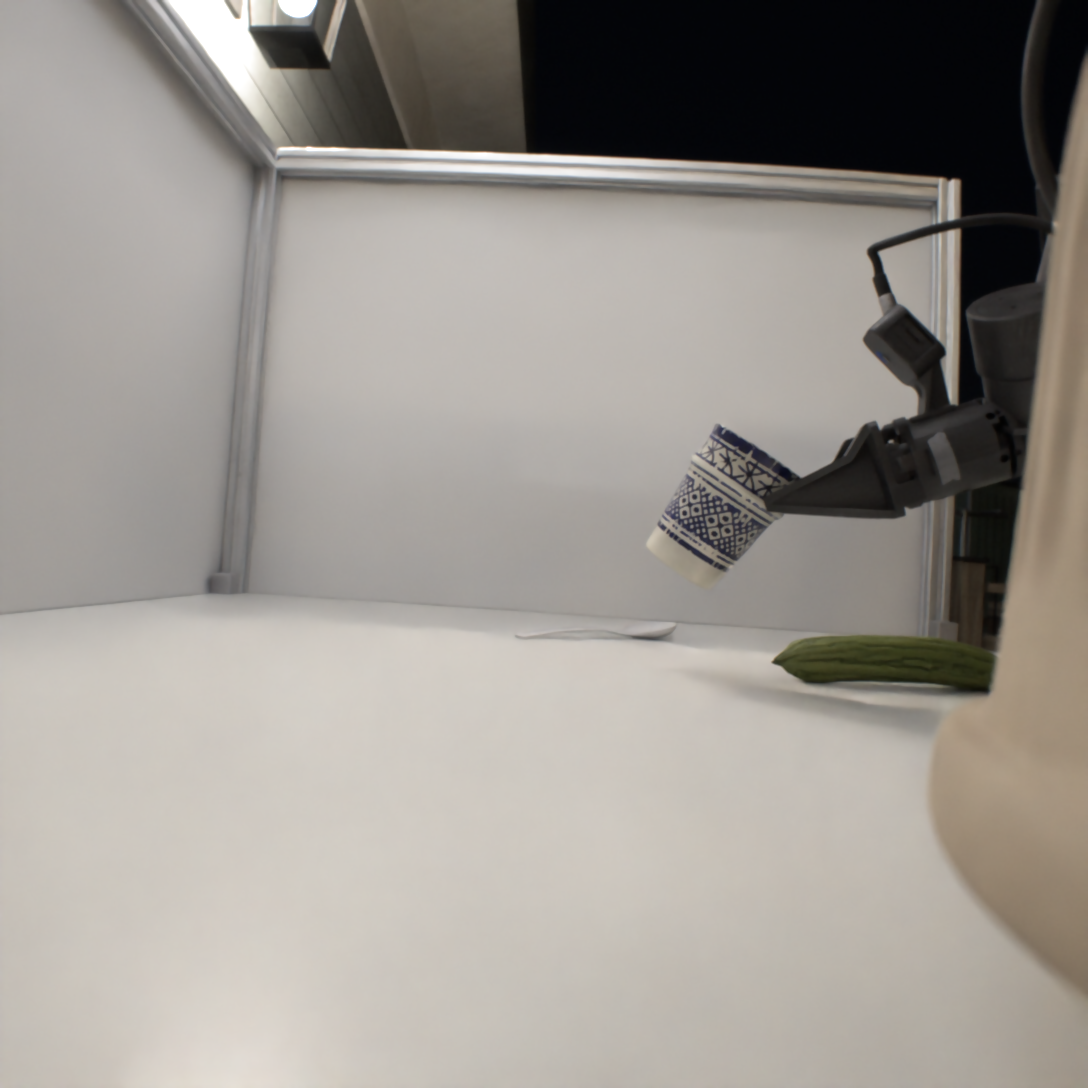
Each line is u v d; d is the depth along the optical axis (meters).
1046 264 0.607
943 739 0.126
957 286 1.055
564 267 1.115
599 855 0.219
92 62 0.726
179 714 0.353
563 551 1.098
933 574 1.042
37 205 0.668
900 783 0.313
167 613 0.771
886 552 1.075
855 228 1.096
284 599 1.038
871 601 1.074
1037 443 0.129
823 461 1.085
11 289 0.645
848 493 0.508
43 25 0.664
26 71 0.646
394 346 1.123
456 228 1.125
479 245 1.123
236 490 1.101
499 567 1.102
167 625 0.676
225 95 0.938
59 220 0.699
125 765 0.270
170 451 0.937
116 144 0.775
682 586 1.088
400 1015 0.136
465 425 1.113
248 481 1.096
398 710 0.393
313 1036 0.128
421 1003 0.141
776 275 1.099
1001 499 9.197
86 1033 0.124
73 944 0.150
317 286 1.133
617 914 0.183
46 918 0.159
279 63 1.327
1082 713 0.093
